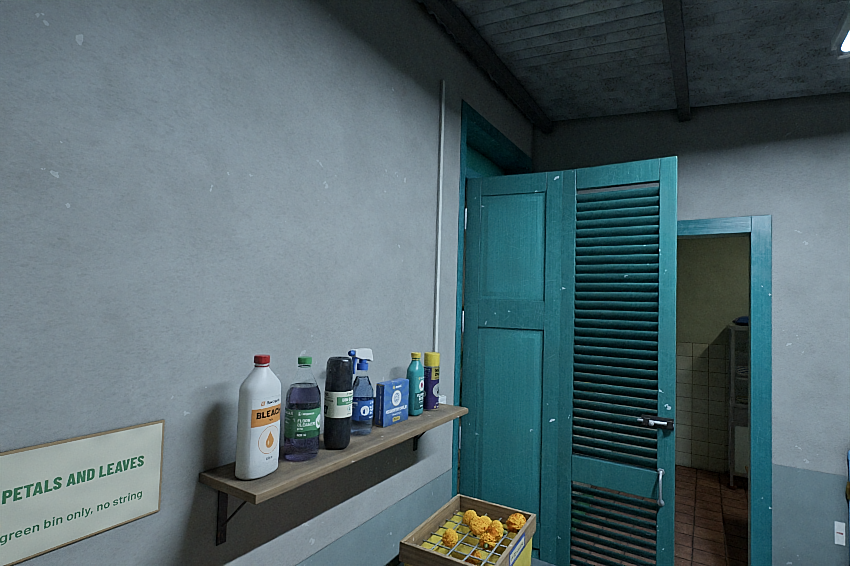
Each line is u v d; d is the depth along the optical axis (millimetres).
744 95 2151
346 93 1363
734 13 1592
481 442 1951
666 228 1656
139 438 865
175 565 929
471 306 1995
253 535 1089
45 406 745
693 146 2354
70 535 771
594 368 1772
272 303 1134
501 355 1934
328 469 1037
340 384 1144
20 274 717
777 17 1588
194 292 961
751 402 2167
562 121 2727
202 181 975
